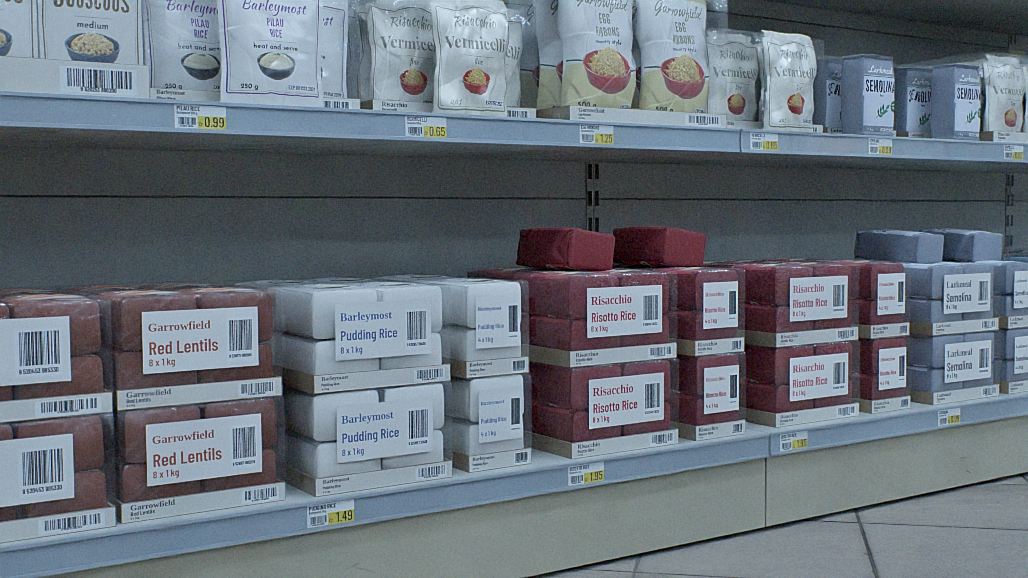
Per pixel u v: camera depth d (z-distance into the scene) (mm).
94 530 1284
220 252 1806
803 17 2485
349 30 1682
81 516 1278
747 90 2002
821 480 1923
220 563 1361
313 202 1887
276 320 1534
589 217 2194
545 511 1616
